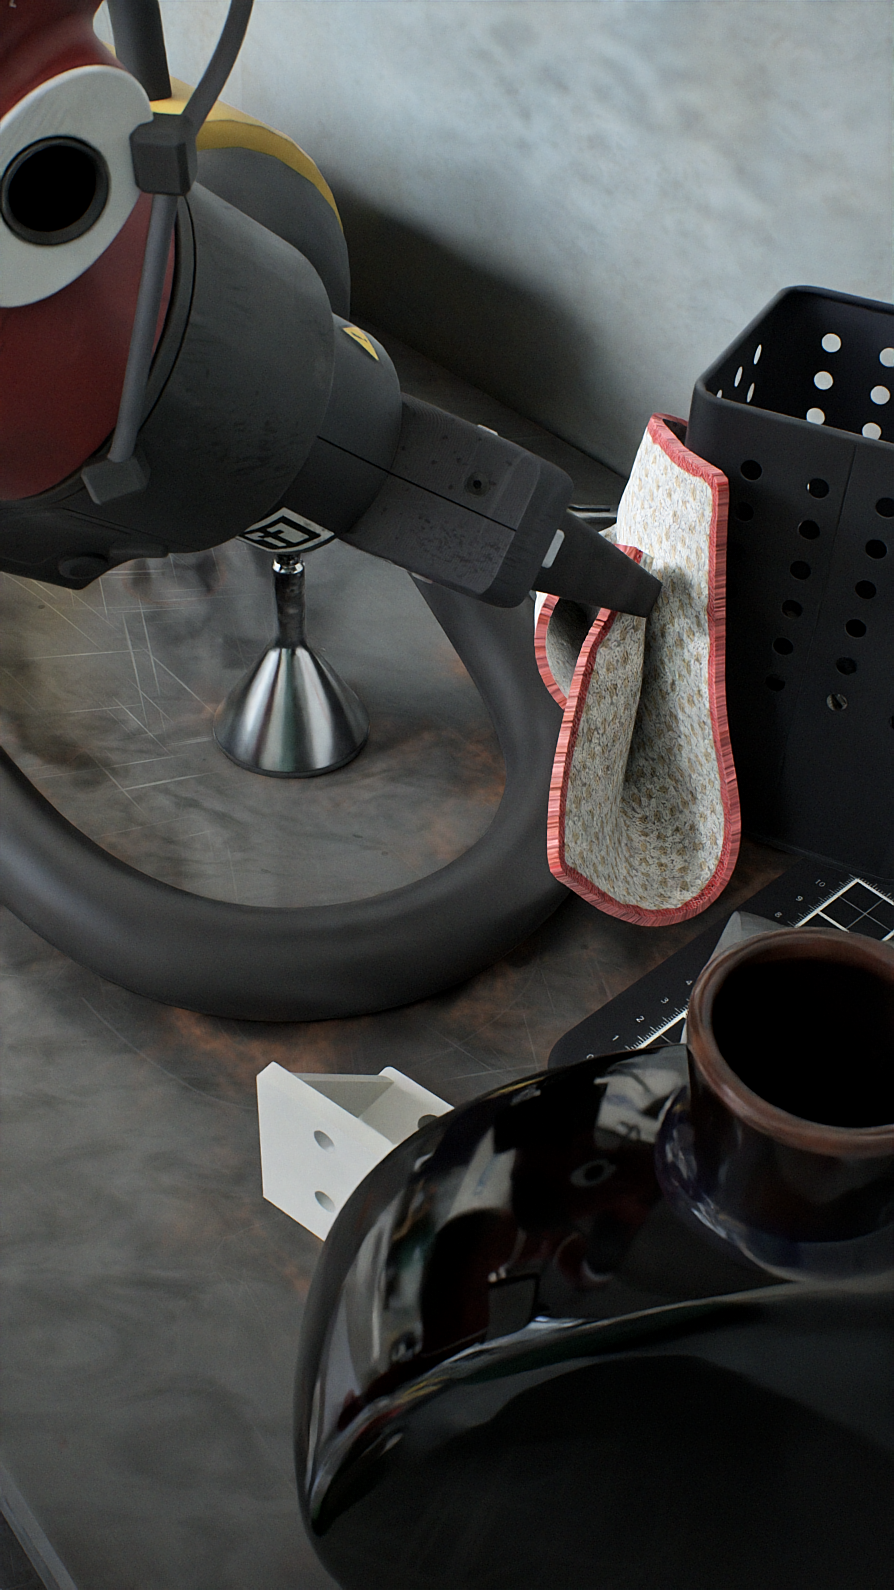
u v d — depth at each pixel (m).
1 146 0.254
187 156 0.267
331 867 0.585
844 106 0.634
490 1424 0.272
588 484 0.807
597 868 0.532
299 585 0.594
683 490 0.526
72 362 0.297
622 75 0.722
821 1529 0.294
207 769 0.624
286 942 0.506
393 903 0.520
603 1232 0.264
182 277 0.312
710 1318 0.252
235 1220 0.468
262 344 0.333
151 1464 0.411
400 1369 0.273
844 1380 0.260
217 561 0.736
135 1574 0.389
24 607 0.701
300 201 0.674
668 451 0.536
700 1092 0.247
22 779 0.565
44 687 0.658
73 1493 0.404
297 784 0.619
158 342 0.313
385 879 0.581
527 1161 0.281
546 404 0.860
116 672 0.668
